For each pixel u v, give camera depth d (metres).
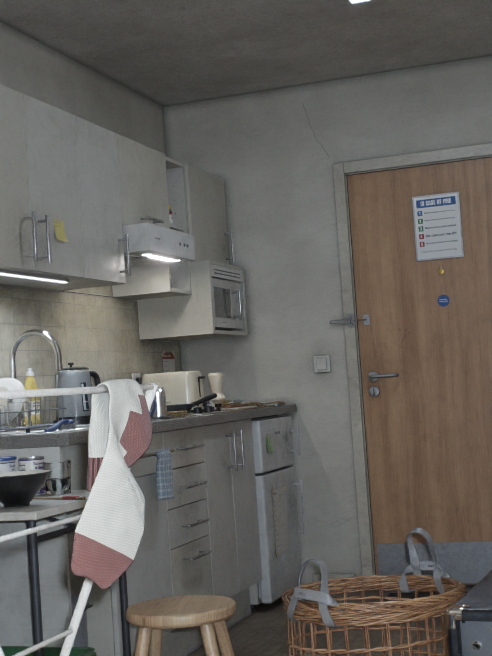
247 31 4.801
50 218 4.071
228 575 4.703
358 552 5.567
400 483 5.509
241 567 4.855
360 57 5.303
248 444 5.064
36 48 4.724
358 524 5.571
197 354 5.872
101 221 4.459
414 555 3.094
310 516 5.651
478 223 5.418
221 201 5.778
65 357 4.724
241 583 4.839
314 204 5.686
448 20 4.837
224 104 5.858
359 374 5.588
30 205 3.944
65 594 3.433
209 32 4.780
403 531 5.498
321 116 5.686
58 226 4.120
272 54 5.160
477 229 5.419
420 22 4.838
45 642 1.451
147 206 4.893
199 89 5.675
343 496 5.599
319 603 2.738
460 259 5.442
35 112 4.030
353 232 5.618
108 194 4.538
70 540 3.789
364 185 5.606
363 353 5.585
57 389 1.248
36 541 2.853
